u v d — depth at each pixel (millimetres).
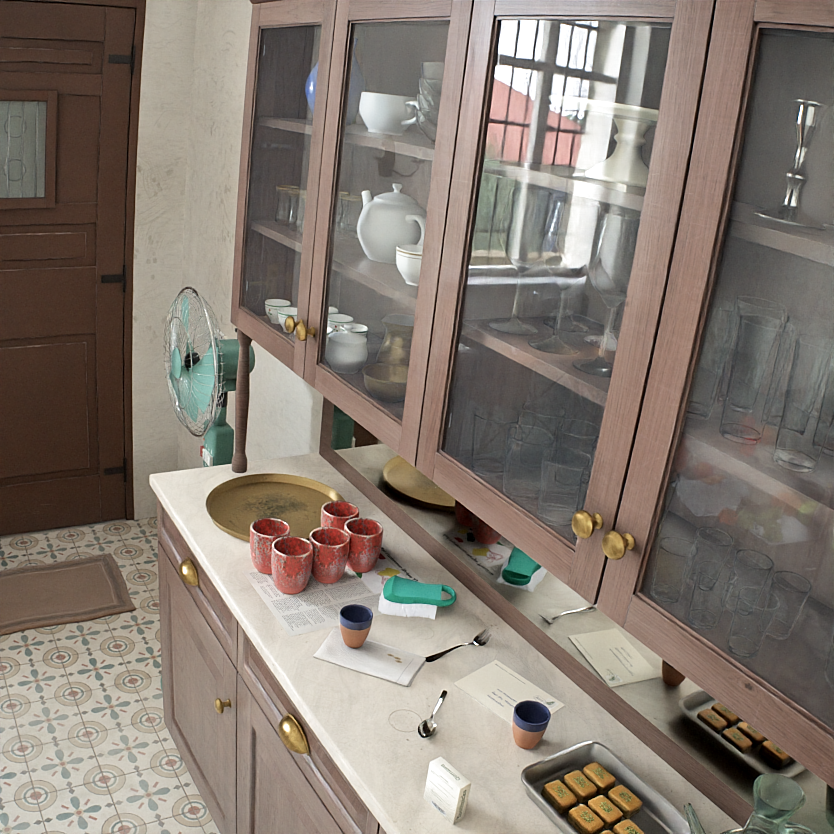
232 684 1714
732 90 779
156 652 2807
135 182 3114
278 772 1558
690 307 859
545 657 1544
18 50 2708
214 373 2096
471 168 1151
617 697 1387
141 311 3315
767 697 812
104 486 3499
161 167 3145
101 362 3303
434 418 1293
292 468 2185
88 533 3470
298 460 2235
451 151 1187
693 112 823
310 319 1628
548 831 1144
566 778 1218
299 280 1655
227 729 1789
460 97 1156
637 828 1127
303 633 1533
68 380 3258
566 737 1341
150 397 3468
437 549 1827
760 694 819
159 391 3481
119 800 2168
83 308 3185
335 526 1774
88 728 2410
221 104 2825
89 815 2097
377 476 2017
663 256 882
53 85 2818
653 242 892
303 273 1637
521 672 1497
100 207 3079
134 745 2378
